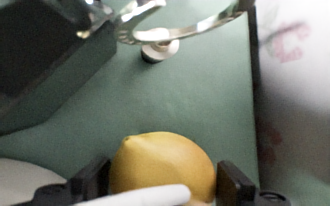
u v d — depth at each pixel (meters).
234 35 0.183
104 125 0.162
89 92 0.161
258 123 0.217
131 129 0.166
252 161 0.184
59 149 0.156
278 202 0.083
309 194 0.162
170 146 0.113
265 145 0.208
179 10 0.175
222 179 0.119
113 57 0.165
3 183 0.117
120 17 0.075
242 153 0.182
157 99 0.170
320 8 0.144
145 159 0.105
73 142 0.158
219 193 0.123
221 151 0.179
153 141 0.113
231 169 0.114
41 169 0.145
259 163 0.219
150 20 0.171
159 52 0.131
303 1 0.157
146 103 0.169
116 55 0.165
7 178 0.122
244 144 0.183
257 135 0.220
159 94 0.171
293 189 0.177
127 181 0.105
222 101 0.180
